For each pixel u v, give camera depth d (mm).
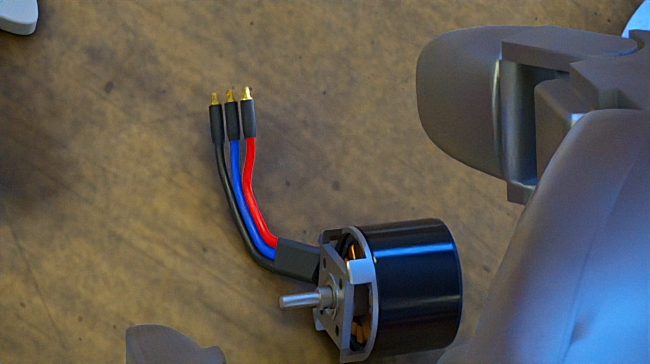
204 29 453
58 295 409
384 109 457
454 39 303
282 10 462
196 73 446
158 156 433
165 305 416
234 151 426
